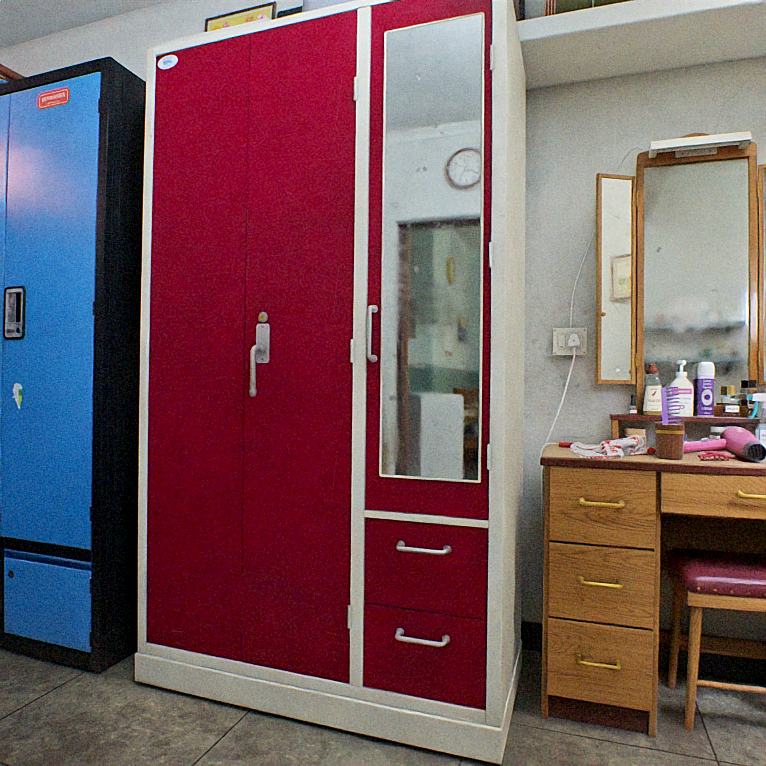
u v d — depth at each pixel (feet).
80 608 5.784
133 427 6.140
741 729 4.863
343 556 4.830
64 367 5.887
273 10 7.557
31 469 6.030
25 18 8.578
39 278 6.022
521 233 5.594
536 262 6.456
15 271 6.144
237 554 5.175
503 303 4.401
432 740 4.522
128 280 6.050
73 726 4.813
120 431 5.963
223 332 5.250
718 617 5.806
